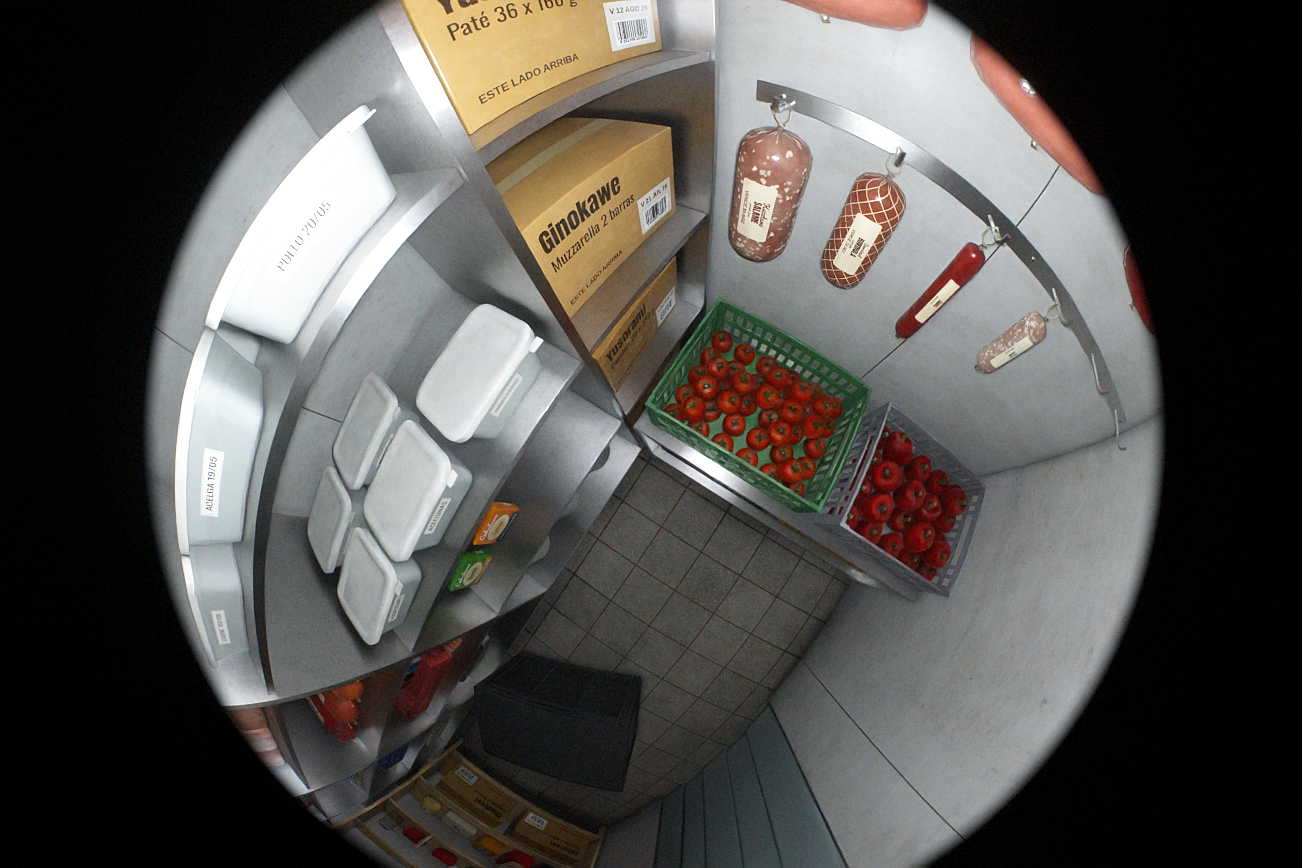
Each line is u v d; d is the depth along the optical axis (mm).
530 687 919
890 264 446
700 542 1284
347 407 506
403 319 554
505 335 433
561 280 462
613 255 531
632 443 1269
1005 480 542
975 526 571
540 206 347
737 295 855
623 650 1191
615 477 1242
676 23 181
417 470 396
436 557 464
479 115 166
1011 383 384
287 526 354
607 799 929
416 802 473
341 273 146
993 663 269
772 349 928
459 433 398
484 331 440
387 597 348
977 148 128
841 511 712
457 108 142
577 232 418
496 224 225
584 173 360
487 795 746
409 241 432
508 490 874
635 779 975
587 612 1246
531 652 1210
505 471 491
